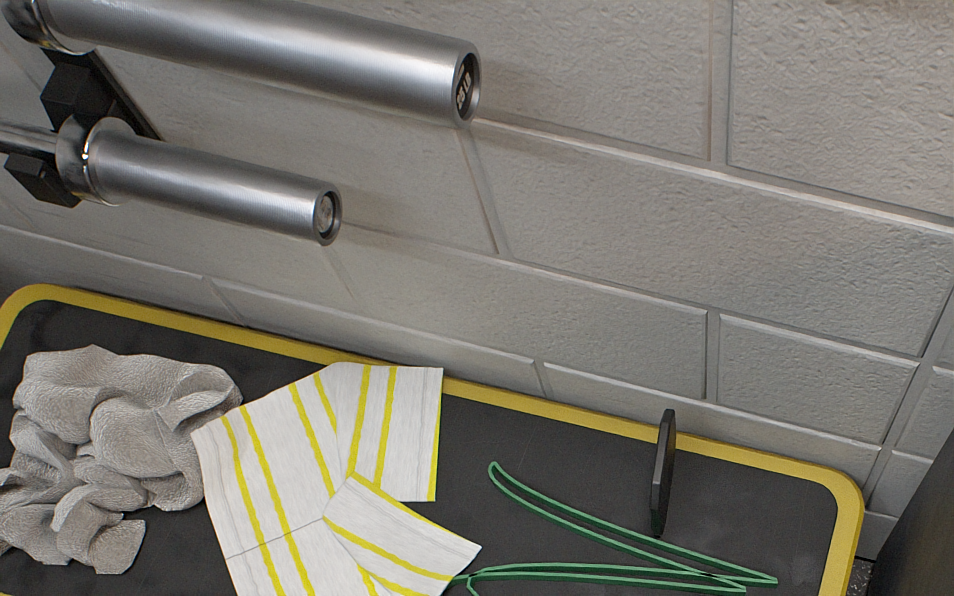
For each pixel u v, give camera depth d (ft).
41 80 2.921
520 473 3.897
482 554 3.816
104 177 2.649
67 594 3.778
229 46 1.999
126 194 2.682
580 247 2.964
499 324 3.600
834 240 2.606
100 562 3.691
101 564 3.695
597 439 3.932
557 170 2.639
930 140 2.184
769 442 3.941
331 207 2.693
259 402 3.937
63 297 4.103
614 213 2.755
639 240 2.847
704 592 3.755
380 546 3.758
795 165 2.378
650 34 2.112
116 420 3.681
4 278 4.489
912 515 3.845
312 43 1.969
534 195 2.775
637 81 2.253
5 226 3.980
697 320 3.192
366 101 2.026
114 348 4.031
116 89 2.789
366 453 3.871
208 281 3.959
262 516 3.839
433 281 3.423
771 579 3.716
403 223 3.112
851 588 4.968
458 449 3.922
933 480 3.515
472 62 2.048
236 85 2.669
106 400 3.772
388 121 2.640
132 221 3.605
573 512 3.785
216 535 3.836
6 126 2.684
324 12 1.983
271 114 2.752
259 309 4.046
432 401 3.957
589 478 3.892
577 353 3.653
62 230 3.839
